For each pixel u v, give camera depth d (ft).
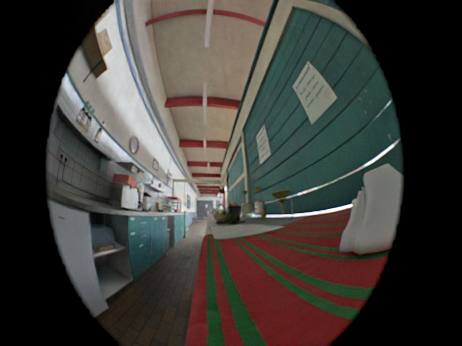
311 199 1.390
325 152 1.110
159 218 5.674
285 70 1.750
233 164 7.824
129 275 1.921
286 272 0.248
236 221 1.854
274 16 1.256
